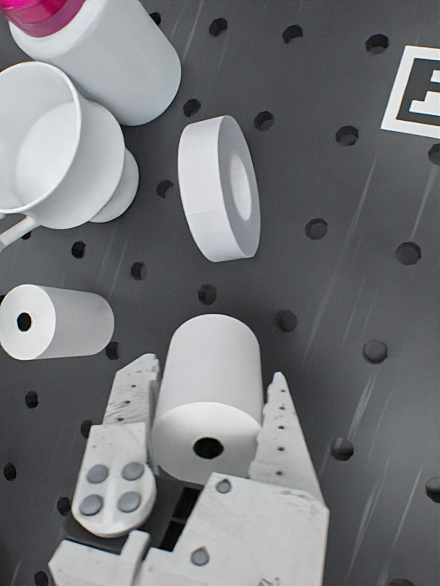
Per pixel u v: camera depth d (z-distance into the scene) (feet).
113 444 0.444
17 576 1.002
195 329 0.631
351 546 0.765
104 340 0.946
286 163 0.862
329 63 0.848
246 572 0.338
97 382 0.968
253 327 0.858
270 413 0.522
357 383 0.784
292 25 0.881
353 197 0.813
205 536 0.366
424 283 0.760
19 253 1.074
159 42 0.858
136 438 0.449
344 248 0.811
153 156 0.966
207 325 0.632
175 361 0.590
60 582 0.361
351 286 0.802
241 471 0.540
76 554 0.376
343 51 0.841
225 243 0.706
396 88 0.801
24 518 1.007
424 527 0.729
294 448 0.470
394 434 0.757
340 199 0.821
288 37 0.910
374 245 0.794
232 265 0.883
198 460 0.532
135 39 0.785
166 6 0.987
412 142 0.785
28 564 0.994
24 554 1.000
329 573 0.774
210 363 0.554
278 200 0.861
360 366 0.785
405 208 0.780
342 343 0.799
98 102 0.885
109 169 0.807
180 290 0.918
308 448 0.804
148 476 0.408
